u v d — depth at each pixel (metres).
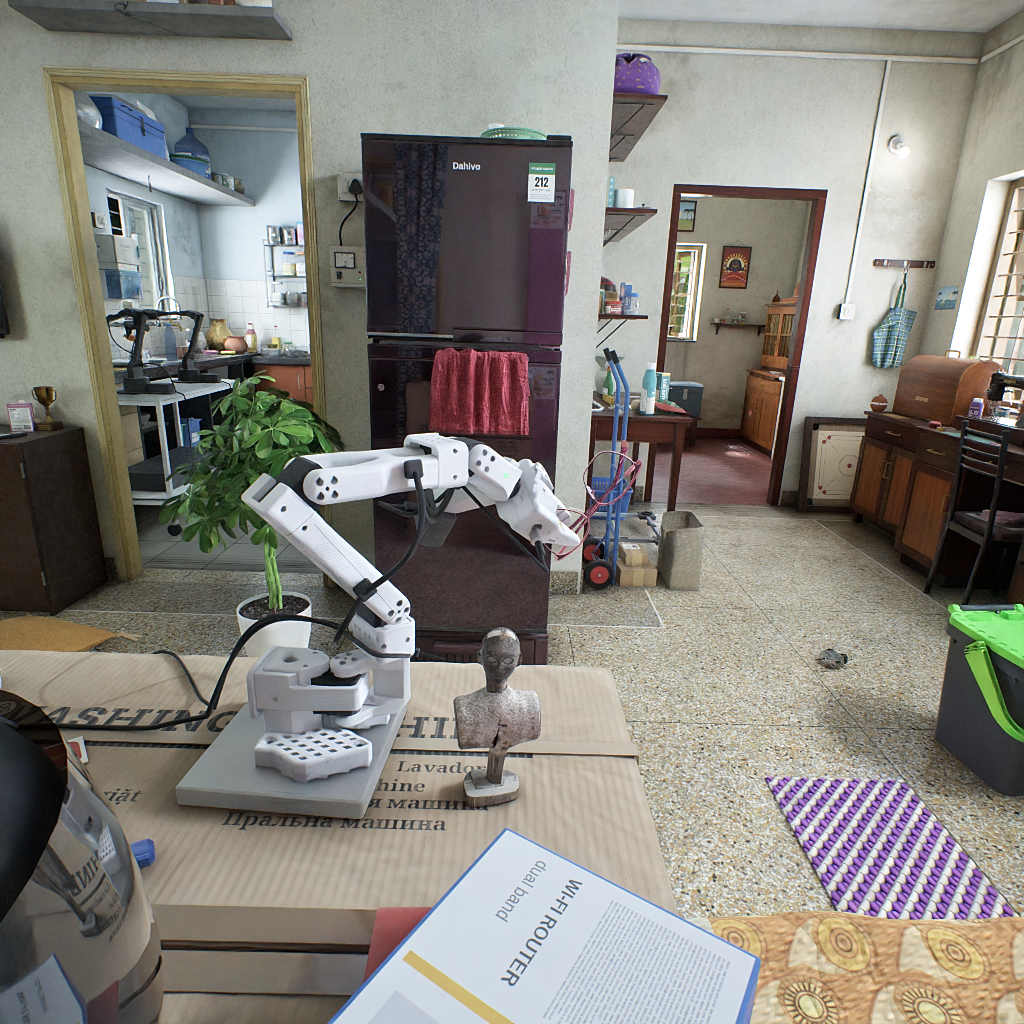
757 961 0.302
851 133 4.004
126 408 4.079
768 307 6.735
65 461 2.705
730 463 6.097
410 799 0.495
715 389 7.273
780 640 2.677
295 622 2.240
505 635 0.462
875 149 4.019
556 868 0.349
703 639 2.662
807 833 1.647
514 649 0.462
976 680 1.820
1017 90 3.592
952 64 3.897
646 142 4.017
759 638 2.688
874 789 1.814
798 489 4.671
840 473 4.534
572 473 2.891
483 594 2.232
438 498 0.598
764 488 5.195
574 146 2.510
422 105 2.468
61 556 2.699
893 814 1.725
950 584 3.285
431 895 0.414
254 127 5.874
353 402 2.797
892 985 0.905
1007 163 3.649
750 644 2.634
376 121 2.484
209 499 2.016
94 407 2.797
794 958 0.937
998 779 1.823
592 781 0.522
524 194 1.865
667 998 0.284
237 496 1.976
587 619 2.805
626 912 0.325
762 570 3.441
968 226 3.949
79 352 2.734
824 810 1.728
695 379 7.240
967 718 1.920
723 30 3.844
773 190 4.097
